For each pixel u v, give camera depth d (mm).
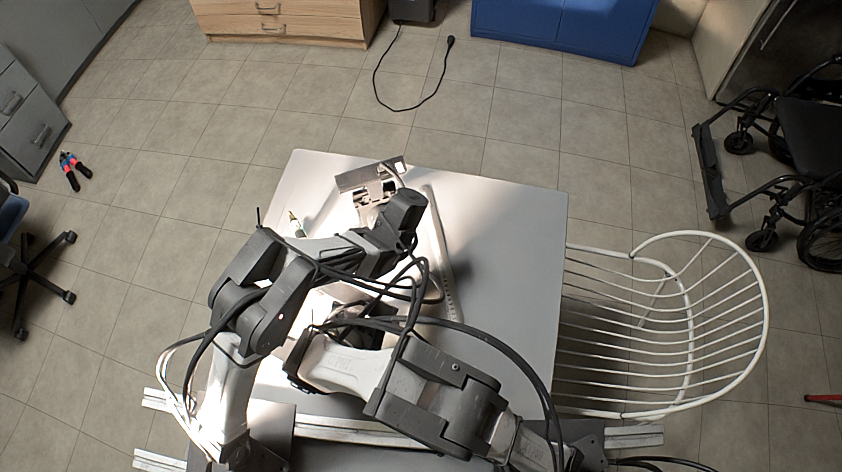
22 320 1670
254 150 2049
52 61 2130
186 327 1667
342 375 518
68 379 1553
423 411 444
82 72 2431
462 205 1022
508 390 838
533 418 811
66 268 1791
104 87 2346
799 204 1868
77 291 1738
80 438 1444
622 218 1847
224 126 2127
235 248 1820
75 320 1675
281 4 2114
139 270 1782
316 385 592
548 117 2101
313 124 2107
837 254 1734
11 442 1424
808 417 1409
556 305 912
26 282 1650
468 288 934
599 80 2222
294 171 1075
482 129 2069
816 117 1475
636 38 2095
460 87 2195
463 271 951
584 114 2111
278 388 846
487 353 872
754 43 1736
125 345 1629
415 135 2060
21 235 1785
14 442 1424
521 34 2281
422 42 2359
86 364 1586
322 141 2058
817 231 1795
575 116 2104
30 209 1955
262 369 863
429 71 2251
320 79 2246
